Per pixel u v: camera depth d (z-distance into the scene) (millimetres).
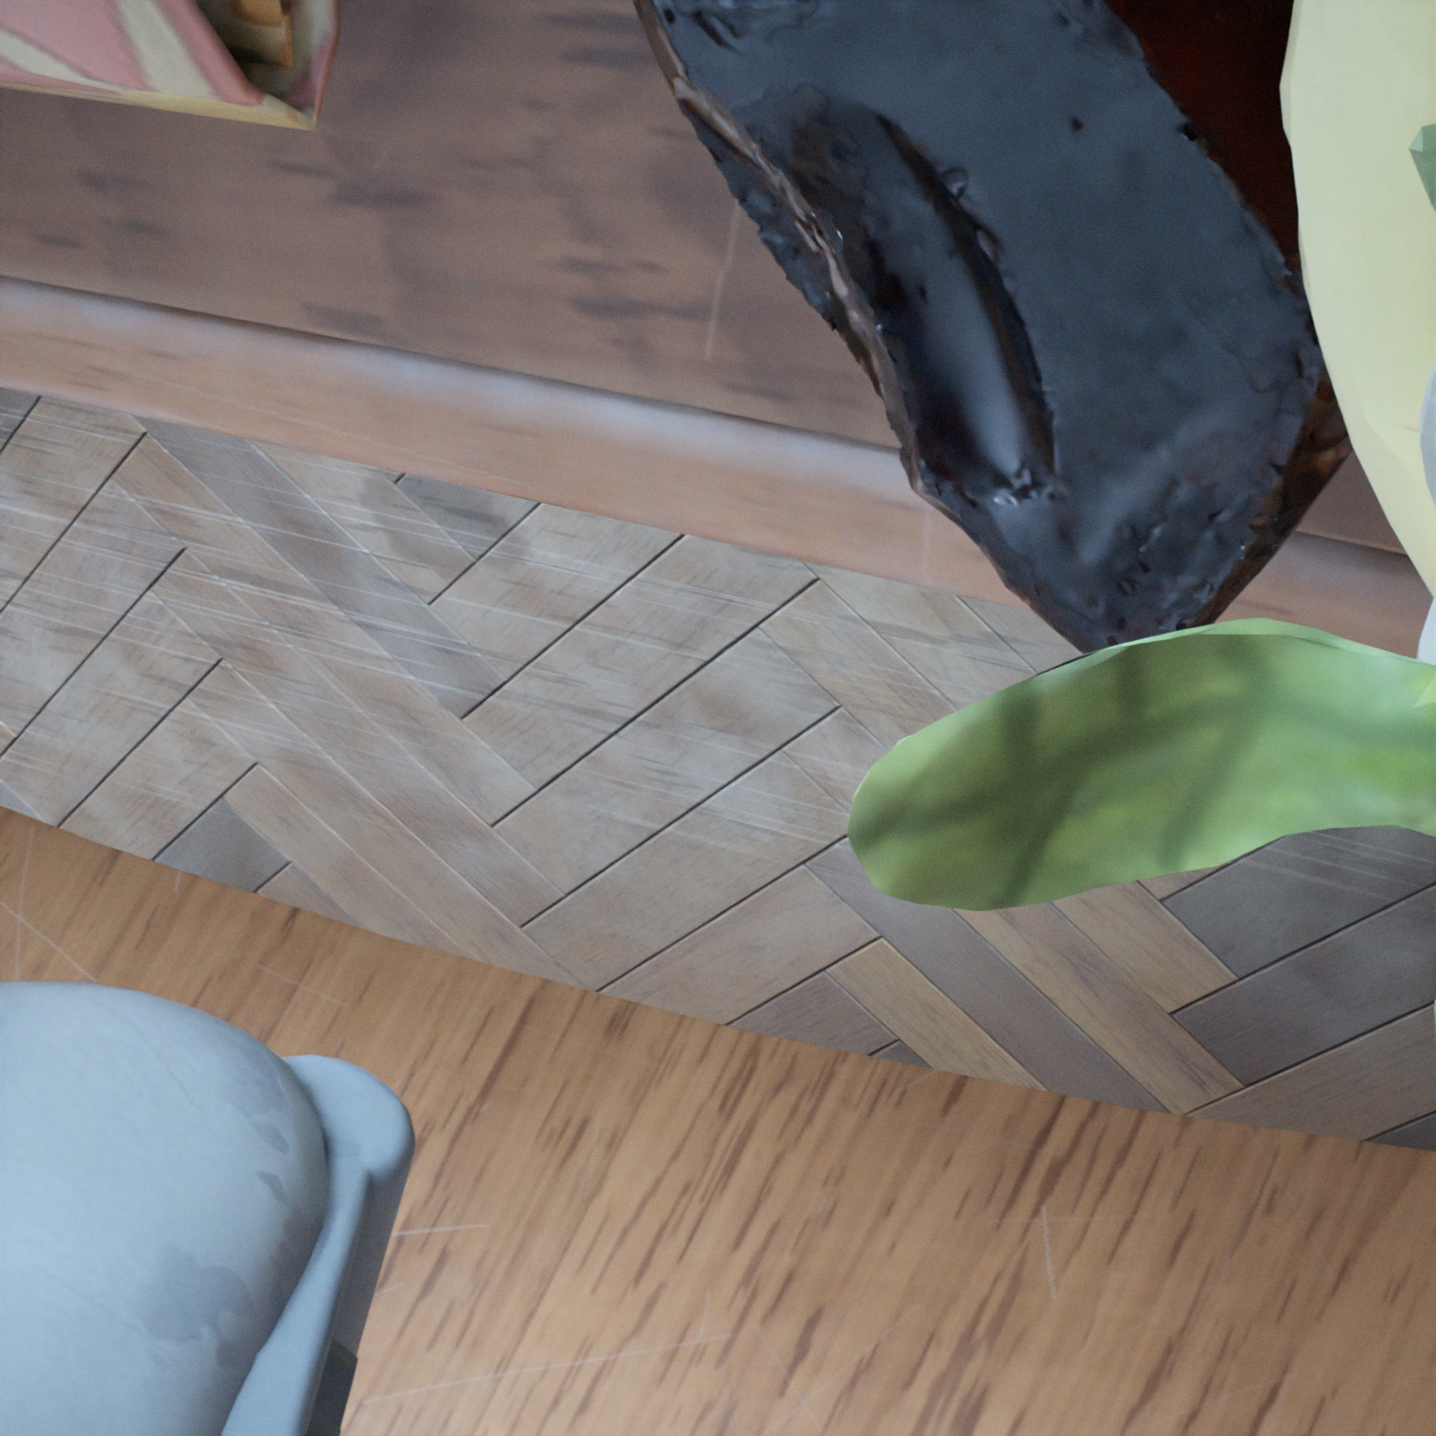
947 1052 1530
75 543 1598
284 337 197
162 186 191
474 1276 306
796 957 1537
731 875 1517
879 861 93
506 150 175
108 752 1719
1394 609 166
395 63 175
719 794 1479
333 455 202
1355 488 162
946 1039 1523
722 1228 301
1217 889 1356
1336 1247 273
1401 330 106
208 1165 65
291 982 334
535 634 1465
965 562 180
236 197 189
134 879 347
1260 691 98
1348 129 102
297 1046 329
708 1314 295
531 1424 295
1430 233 103
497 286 183
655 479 188
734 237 171
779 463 182
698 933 1562
